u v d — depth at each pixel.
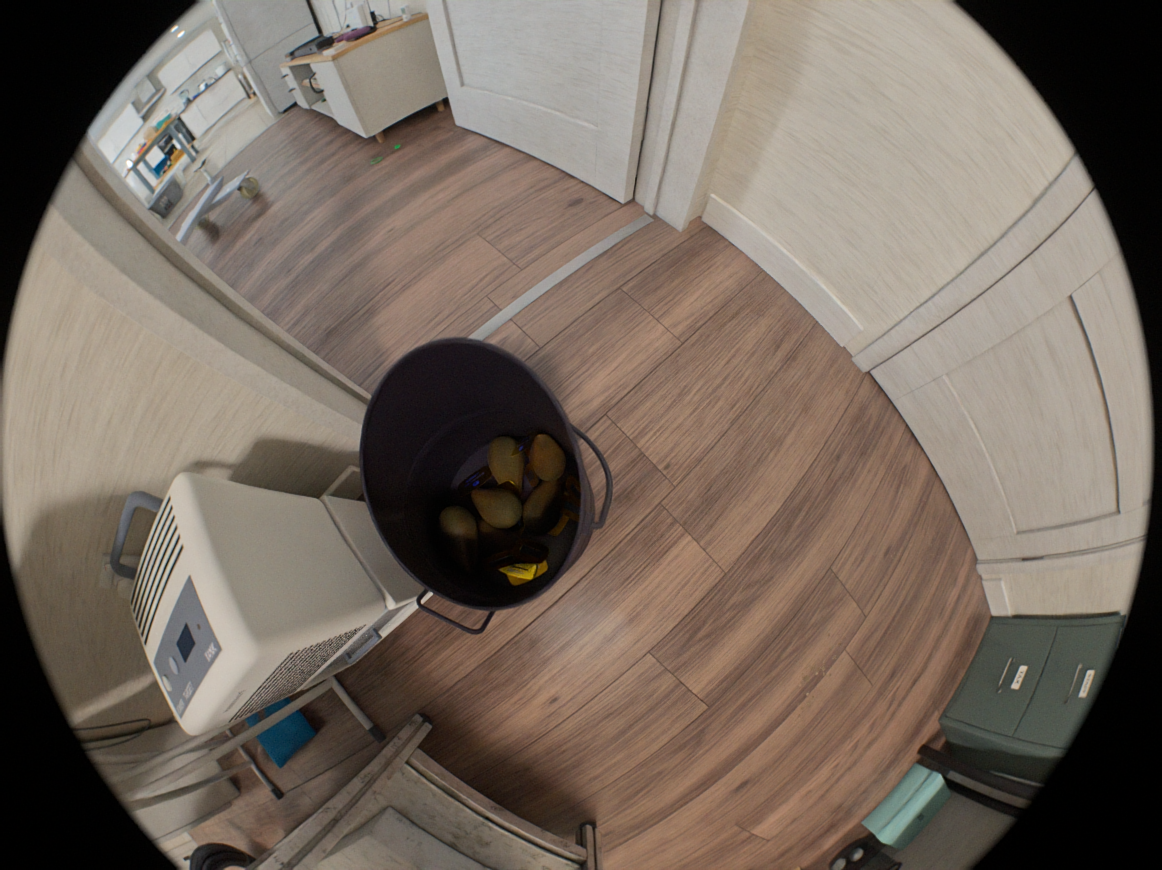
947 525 0.617
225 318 0.242
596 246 0.782
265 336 0.331
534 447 0.554
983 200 0.194
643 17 0.306
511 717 0.552
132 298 0.100
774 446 0.672
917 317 0.480
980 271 0.282
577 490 0.619
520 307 0.741
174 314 0.151
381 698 0.551
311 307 0.763
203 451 0.272
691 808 0.484
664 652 0.584
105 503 0.137
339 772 0.487
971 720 0.326
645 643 0.589
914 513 0.630
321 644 0.276
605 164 0.730
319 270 0.795
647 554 0.627
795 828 0.430
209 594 0.165
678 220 0.772
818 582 0.605
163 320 0.143
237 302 0.265
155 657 0.136
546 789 0.508
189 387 0.214
